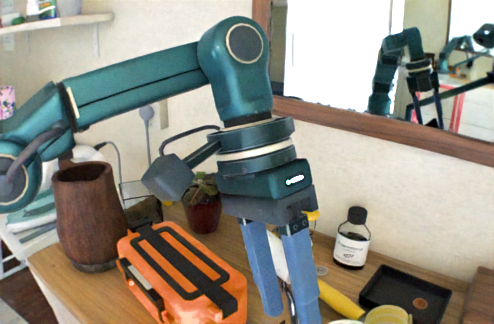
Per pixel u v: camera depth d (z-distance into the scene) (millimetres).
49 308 1540
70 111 236
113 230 571
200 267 490
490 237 527
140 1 841
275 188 251
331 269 623
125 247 522
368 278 597
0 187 203
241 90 263
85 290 542
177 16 784
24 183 220
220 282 460
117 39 938
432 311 506
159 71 272
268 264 323
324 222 724
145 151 1007
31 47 1313
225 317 424
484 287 467
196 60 288
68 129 232
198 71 289
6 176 203
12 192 215
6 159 207
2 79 1671
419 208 596
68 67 1148
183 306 419
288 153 271
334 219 708
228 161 270
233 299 430
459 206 550
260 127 254
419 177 580
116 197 586
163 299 435
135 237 544
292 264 273
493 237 524
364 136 619
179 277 469
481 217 530
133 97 262
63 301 516
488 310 420
